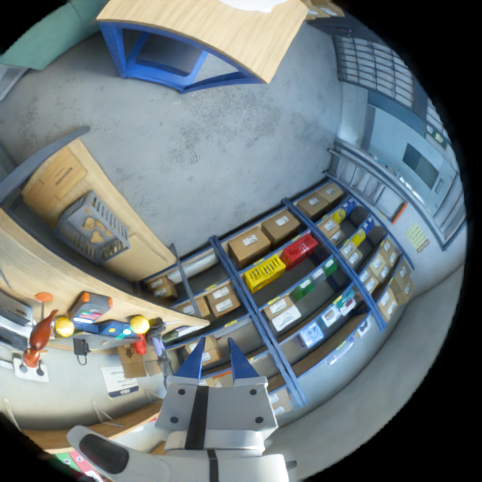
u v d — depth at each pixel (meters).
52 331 0.279
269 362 1.156
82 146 0.525
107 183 0.723
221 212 1.548
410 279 0.542
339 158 1.438
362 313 0.845
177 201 1.260
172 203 1.255
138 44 0.290
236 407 0.062
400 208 0.713
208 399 0.074
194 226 1.549
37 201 0.546
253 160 1.220
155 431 0.398
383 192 0.876
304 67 0.574
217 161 1.120
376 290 0.925
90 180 0.664
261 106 0.858
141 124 0.737
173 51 0.334
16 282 0.154
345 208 1.412
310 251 1.535
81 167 0.583
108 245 0.973
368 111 0.914
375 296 0.845
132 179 0.975
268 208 1.802
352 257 1.136
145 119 0.723
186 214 1.398
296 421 0.522
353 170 1.296
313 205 1.621
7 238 0.105
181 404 0.067
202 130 0.901
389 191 0.825
